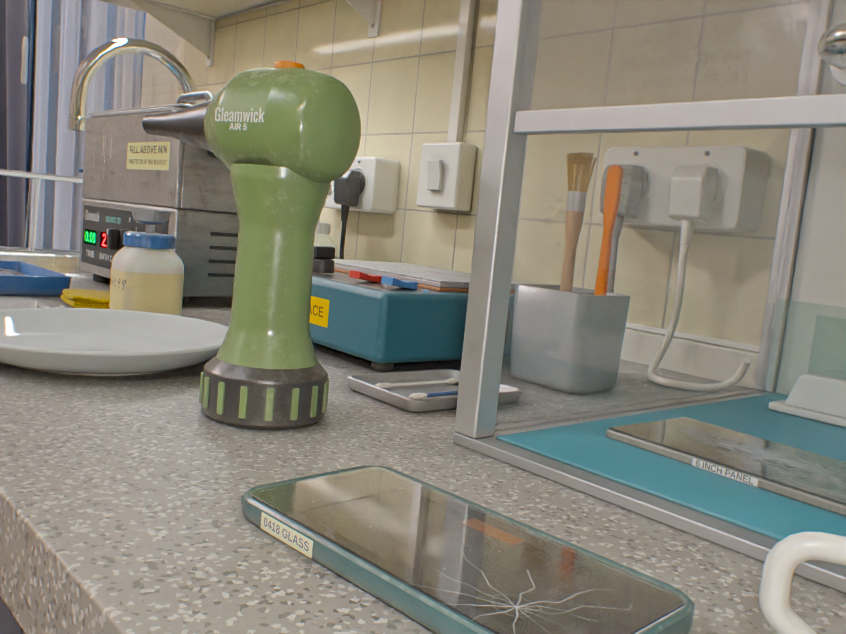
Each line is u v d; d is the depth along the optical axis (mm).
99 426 393
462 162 944
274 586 243
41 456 341
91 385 475
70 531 269
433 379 580
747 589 275
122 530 273
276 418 413
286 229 414
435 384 564
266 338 417
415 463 382
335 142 409
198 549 264
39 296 840
